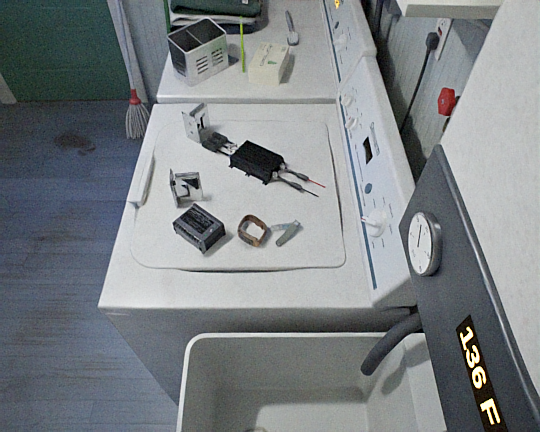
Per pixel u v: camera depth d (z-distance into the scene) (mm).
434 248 307
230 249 910
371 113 998
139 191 983
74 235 2048
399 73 1233
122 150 2434
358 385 1081
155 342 982
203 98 1275
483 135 259
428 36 937
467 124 280
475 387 255
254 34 1506
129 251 912
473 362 258
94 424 1512
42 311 1791
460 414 275
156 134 1156
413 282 369
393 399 877
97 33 2363
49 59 2484
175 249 909
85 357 1669
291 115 1216
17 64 2514
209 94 1275
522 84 218
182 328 913
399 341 775
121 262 894
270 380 1053
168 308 832
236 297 845
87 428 1503
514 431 217
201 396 924
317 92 1288
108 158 2391
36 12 2248
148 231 939
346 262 900
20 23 2308
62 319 1770
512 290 228
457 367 281
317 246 918
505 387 224
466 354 268
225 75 1340
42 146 2452
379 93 1016
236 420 1037
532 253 210
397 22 1244
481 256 258
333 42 1316
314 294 851
